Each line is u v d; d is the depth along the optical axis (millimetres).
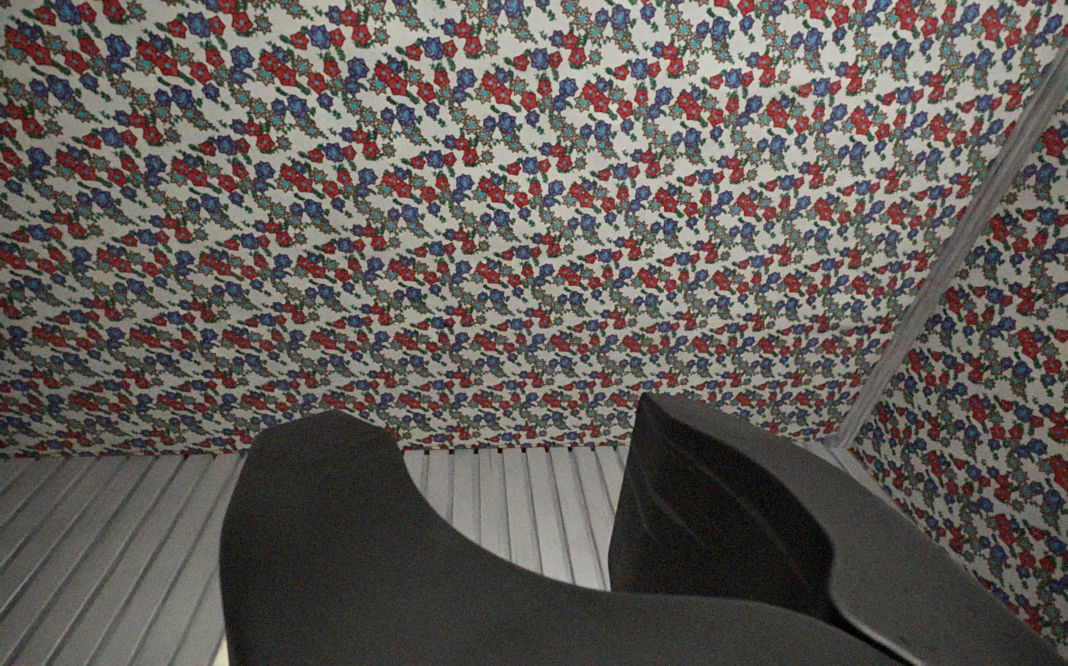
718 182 571
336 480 71
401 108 489
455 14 452
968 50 523
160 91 458
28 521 590
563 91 498
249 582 51
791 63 509
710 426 103
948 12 500
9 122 457
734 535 91
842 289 676
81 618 514
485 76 483
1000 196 603
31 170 481
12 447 657
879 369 759
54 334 576
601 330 666
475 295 614
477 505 683
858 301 691
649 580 116
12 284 539
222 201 517
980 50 524
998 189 597
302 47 452
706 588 98
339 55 459
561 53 480
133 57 441
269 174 508
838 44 505
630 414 759
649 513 116
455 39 463
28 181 486
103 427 656
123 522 600
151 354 606
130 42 435
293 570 52
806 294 673
